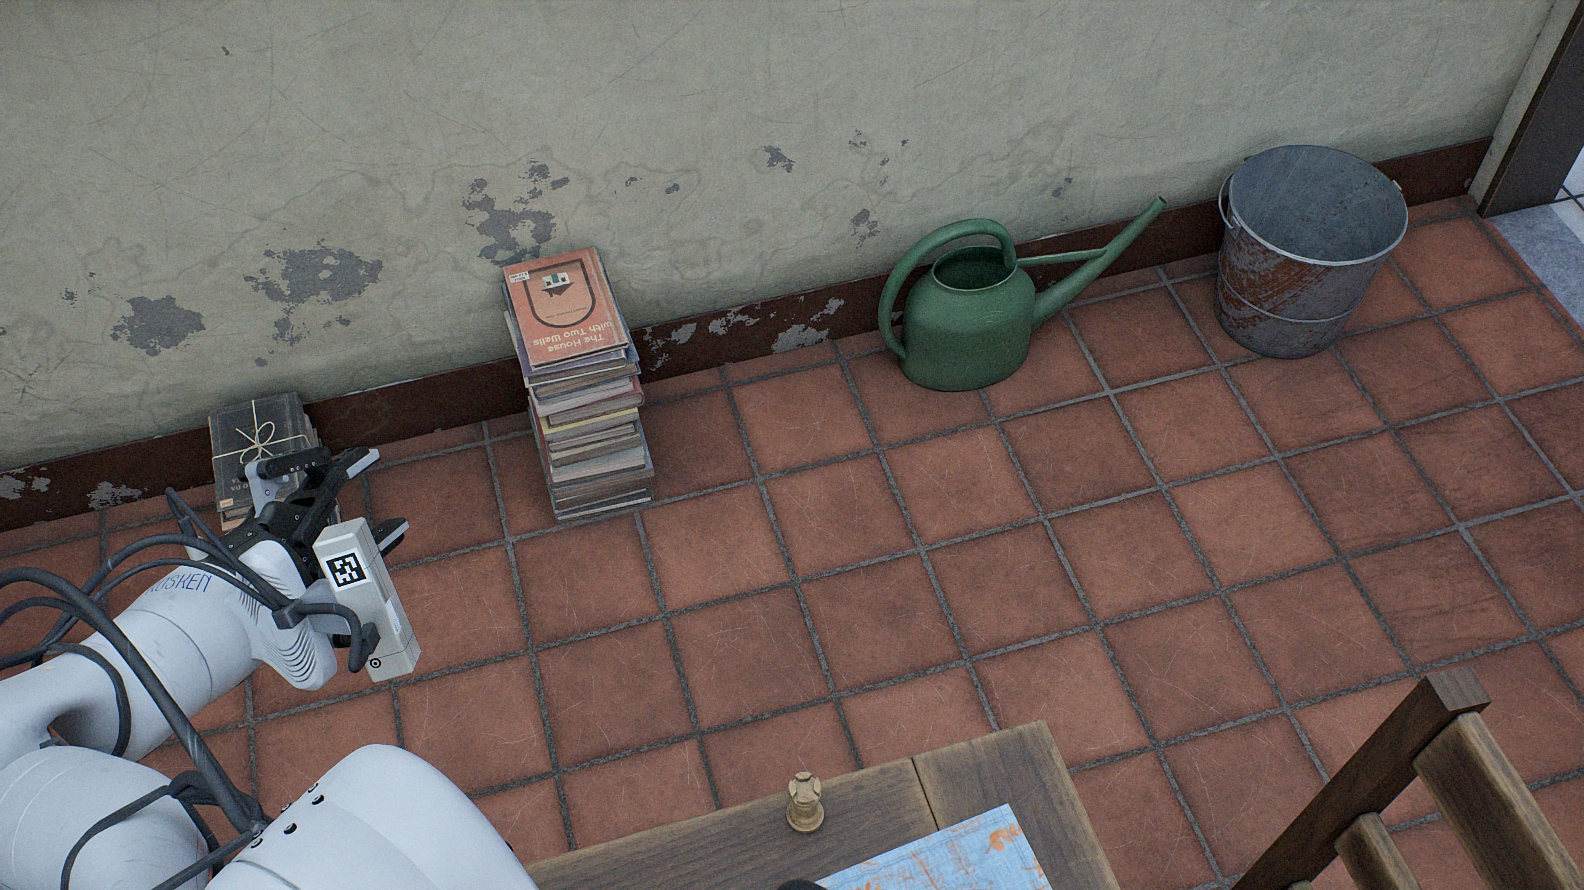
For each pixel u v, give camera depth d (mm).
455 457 2312
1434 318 2464
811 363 2423
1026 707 2025
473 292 2140
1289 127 2379
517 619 2126
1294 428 2323
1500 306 2479
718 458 2303
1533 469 2265
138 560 2200
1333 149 2347
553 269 2076
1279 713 2014
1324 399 2359
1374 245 2356
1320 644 2080
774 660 2077
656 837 1139
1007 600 2133
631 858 1129
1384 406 2348
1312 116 2374
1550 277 2519
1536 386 2369
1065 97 2181
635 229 2136
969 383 2363
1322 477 2262
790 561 2181
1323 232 2450
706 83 1968
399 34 1776
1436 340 2433
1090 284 2525
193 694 791
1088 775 1961
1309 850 1163
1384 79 2355
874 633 2102
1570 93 2404
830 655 2081
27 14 1622
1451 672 1010
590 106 1942
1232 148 2378
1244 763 1969
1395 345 2428
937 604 2131
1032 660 2071
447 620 2127
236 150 1836
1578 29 2286
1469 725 990
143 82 1727
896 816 1147
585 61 1884
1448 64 2372
